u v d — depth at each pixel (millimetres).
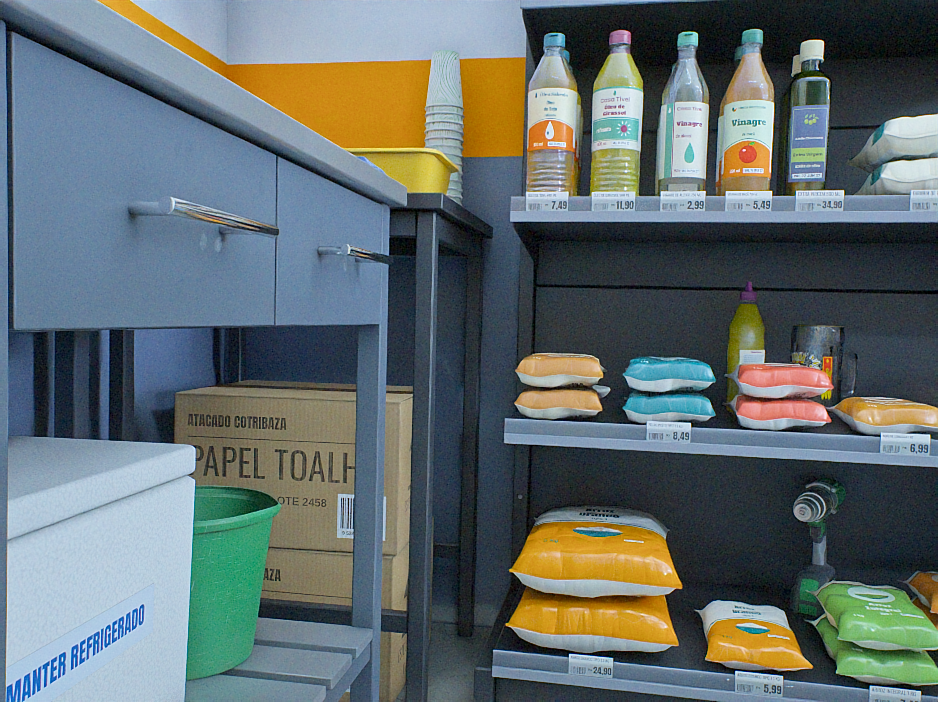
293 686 1004
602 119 1289
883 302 1577
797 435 1244
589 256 1672
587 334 1679
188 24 1677
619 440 1287
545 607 1280
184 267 650
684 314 1643
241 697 973
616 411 1493
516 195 1732
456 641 1703
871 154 1322
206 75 635
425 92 1758
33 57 483
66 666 712
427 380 1289
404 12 1759
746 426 1270
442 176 1385
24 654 660
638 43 1500
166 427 1643
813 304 1600
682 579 1666
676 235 1515
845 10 1327
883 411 1233
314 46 1798
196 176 664
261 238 783
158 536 845
